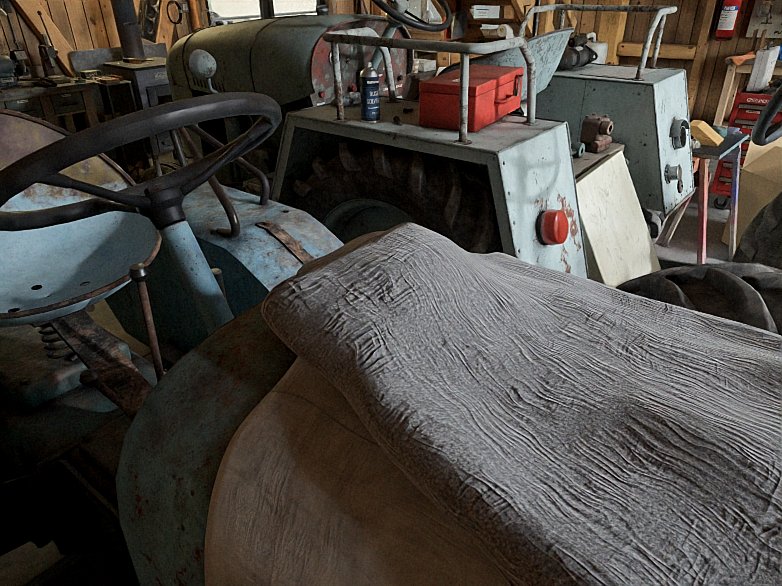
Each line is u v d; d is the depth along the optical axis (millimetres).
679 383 489
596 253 2186
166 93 5249
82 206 943
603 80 2681
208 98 684
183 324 1777
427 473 405
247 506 486
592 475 407
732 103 5788
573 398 471
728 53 5825
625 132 2709
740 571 346
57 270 1404
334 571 435
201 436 547
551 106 2881
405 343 502
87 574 1244
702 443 414
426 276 546
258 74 2928
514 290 605
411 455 415
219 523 493
